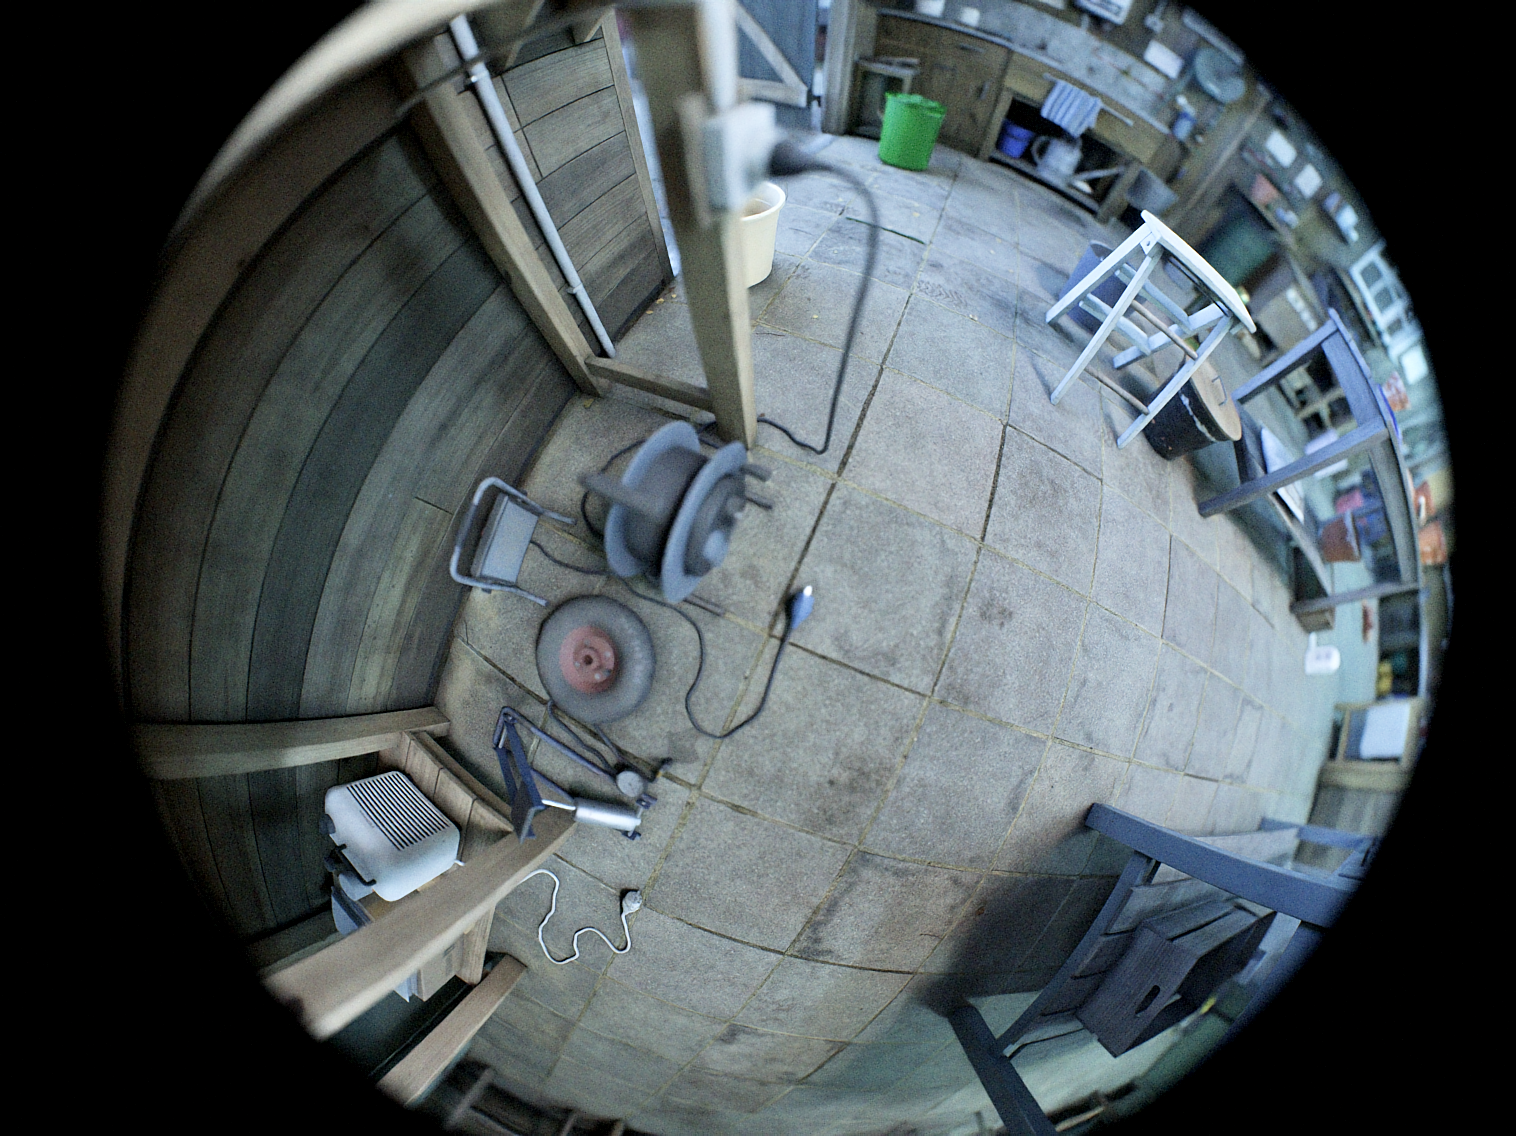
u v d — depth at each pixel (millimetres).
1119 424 859
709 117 166
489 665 682
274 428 196
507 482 737
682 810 622
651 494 500
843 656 703
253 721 174
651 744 656
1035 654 699
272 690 225
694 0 67
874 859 594
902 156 1140
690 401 710
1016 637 709
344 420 309
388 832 295
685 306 919
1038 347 915
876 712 675
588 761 632
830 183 1139
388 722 471
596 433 818
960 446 816
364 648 440
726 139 173
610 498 383
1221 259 883
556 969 468
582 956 492
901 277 966
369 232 201
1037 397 864
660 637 708
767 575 741
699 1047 403
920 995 465
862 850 601
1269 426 963
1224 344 1103
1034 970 452
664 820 614
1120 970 236
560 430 822
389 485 434
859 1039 416
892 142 1090
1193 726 623
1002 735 656
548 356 688
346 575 382
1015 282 999
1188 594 726
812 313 913
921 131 981
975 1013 400
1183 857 278
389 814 329
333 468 315
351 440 334
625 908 521
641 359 871
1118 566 747
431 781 464
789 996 481
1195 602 719
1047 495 791
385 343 326
